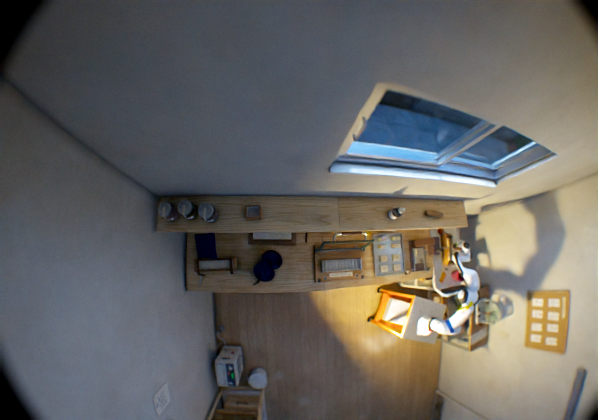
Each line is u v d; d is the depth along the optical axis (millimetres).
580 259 854
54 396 191
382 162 925
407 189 1209
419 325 1726
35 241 292
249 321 2247
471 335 1711
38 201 307
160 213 981
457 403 1844
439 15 236
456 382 2024
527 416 843
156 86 369
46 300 301
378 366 2334
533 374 1018
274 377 2118
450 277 1947
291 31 301
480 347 1820
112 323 607
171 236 1311
